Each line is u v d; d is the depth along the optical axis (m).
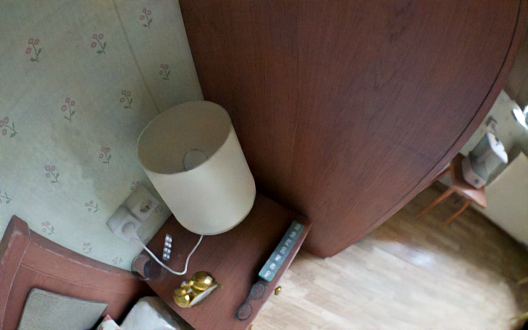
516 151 0.469
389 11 0.154
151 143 0.341
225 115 0.341
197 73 0.448
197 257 0.518
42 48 0.128
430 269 0.849
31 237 0.174
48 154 0.210
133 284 0.473
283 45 0.280
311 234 0.809
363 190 0.423
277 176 0.606
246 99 0.428
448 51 0.138
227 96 0.456
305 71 0.296
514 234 0.619
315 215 0.655
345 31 0.210
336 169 0.429
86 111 0.256
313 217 0.676
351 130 0.330
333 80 0.280
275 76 0.338
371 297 0.833
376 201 0.421
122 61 0.276
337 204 0.529
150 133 0.330
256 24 0.272
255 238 0.547
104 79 0.262
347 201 0.491
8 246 0.113
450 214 1.031
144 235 0.524
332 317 0.802
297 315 0.829
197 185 0.277
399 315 0.734
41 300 0.168
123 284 0.431
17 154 0.149
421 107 0.217
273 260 0.490
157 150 0.367
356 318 0.778
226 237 0.552
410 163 0.293
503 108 0.480
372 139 0.314
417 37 0.155
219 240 0.547
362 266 0.944
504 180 0.601
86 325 0.290
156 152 0.365
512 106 0.416
